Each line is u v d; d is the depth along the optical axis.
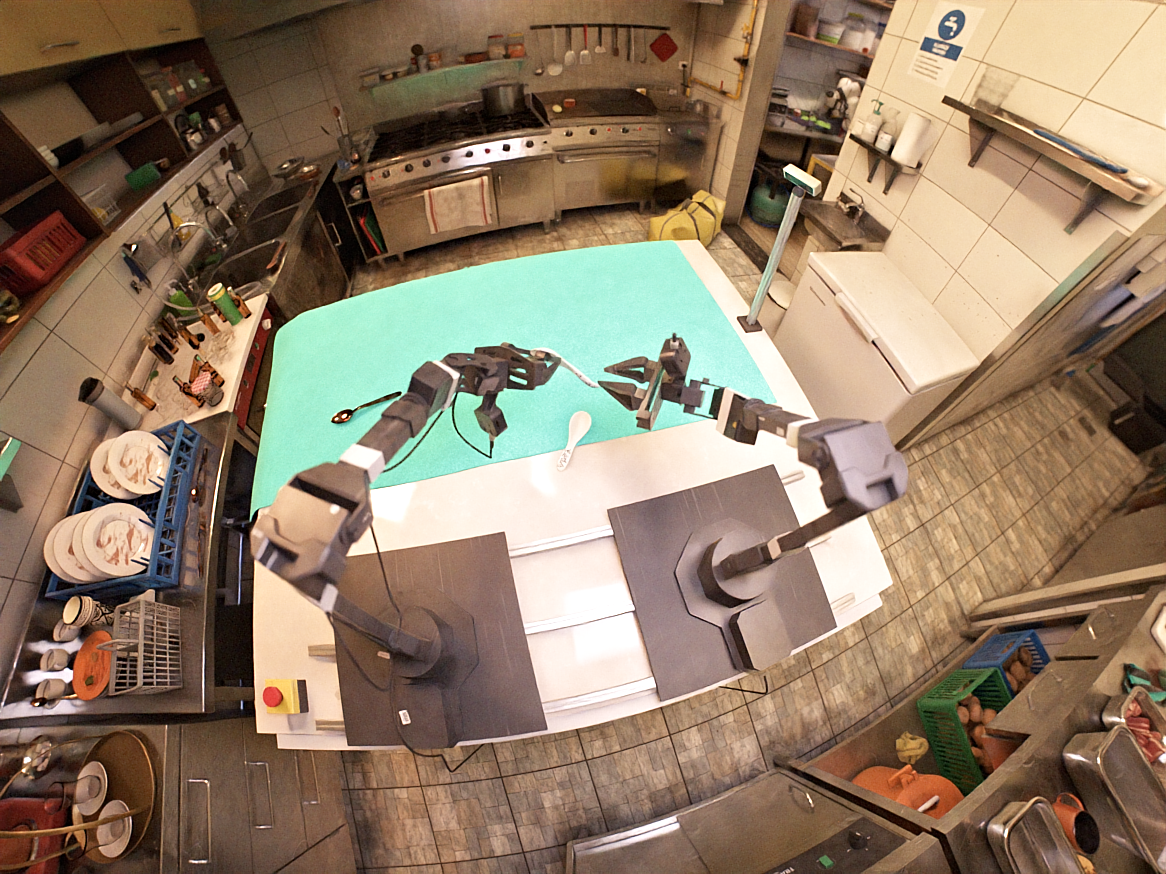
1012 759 0.444
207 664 0.627
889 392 1.191
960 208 1.059
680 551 0.722
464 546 0.733
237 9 1.047
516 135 2.071
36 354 0.674
